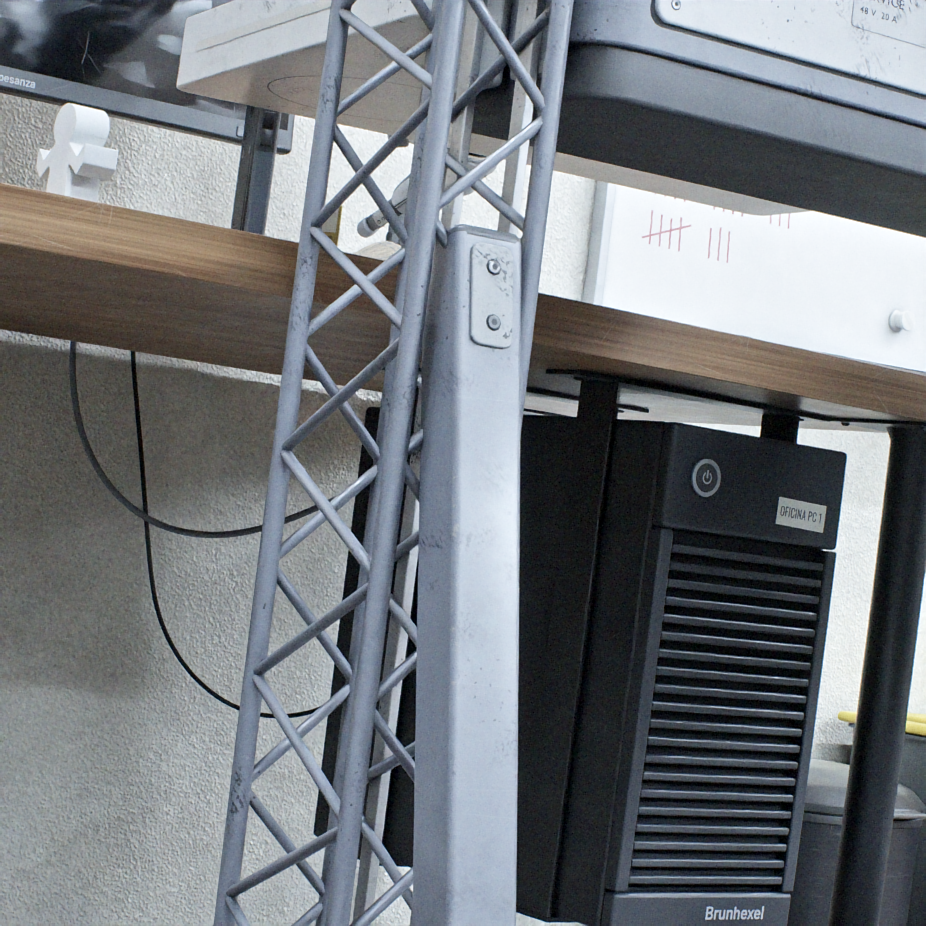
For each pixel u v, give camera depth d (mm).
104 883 2115
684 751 1654
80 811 2097
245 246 1360
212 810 2179
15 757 2056
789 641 1709
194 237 1340
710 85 1014
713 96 1015
